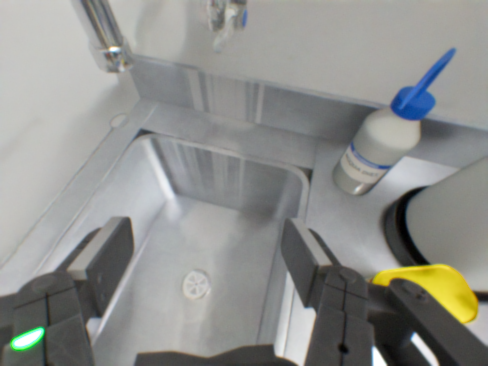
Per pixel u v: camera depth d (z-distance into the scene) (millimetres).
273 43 350
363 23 301
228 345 460
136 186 467
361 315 62
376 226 364
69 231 341
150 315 481
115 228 93
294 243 102
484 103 342
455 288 243
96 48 138
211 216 601
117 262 92
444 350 56
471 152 395
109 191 392
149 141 447
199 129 456
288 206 498
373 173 335
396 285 74
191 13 345
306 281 89
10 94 311
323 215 370
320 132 445
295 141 450
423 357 73
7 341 59
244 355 52
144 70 433
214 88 425
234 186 518
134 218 491
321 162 425
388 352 73
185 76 420
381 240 352
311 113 415
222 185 529
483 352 55
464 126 361
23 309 56
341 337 51
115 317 477
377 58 330
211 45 378
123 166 411
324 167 420
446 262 285
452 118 366
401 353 73
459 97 344
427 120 369
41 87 347
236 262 543
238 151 431
